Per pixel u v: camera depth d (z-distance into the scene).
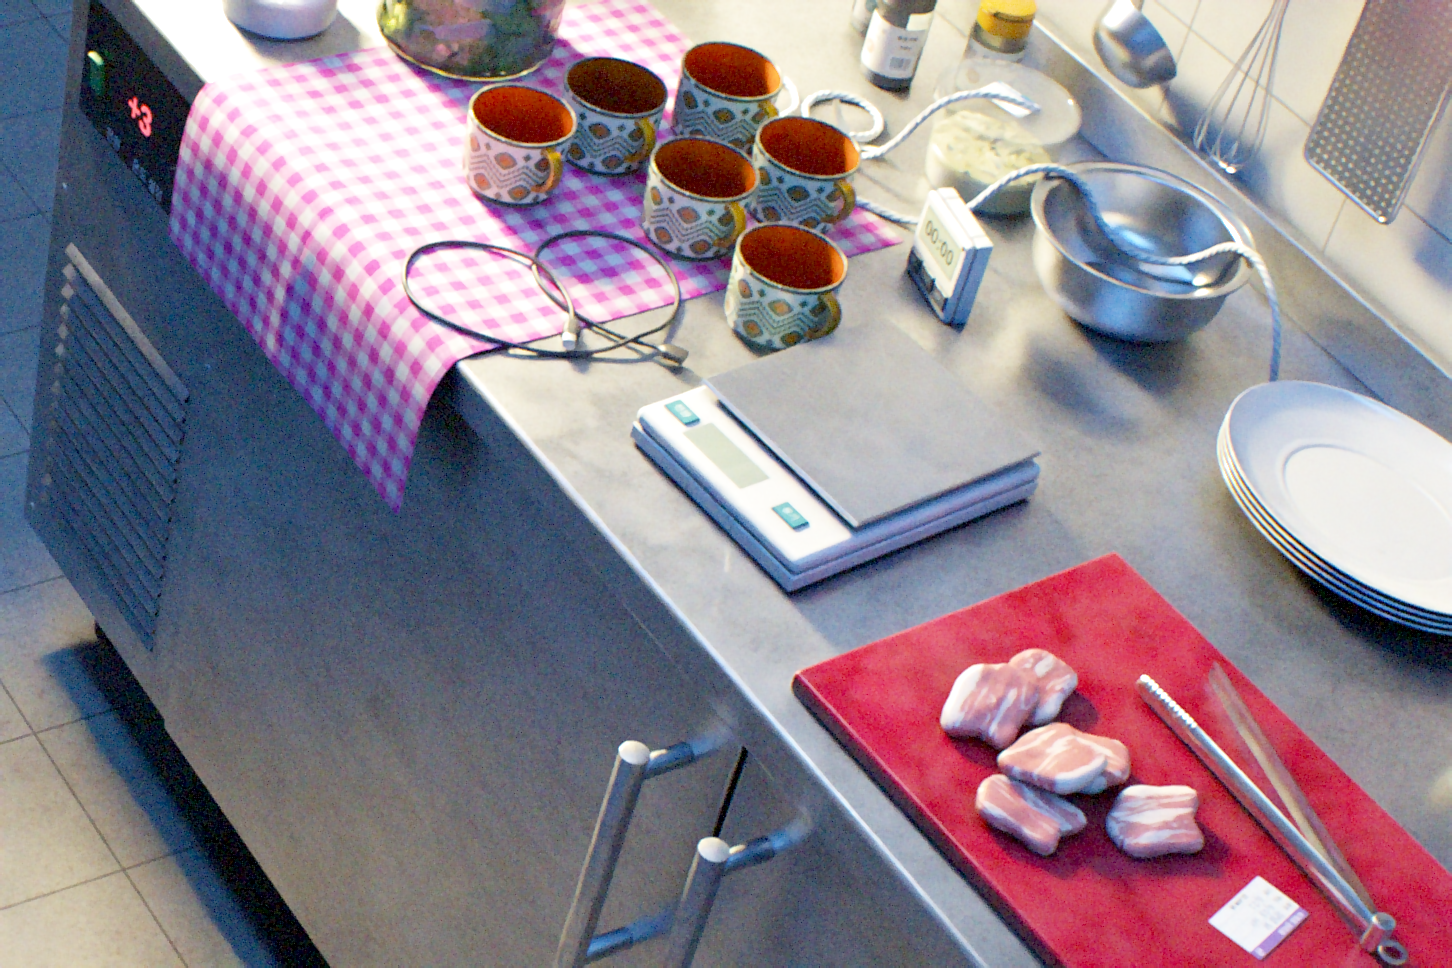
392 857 2.525
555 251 2.290
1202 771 1.924
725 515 2.066
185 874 2.954
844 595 2.040
